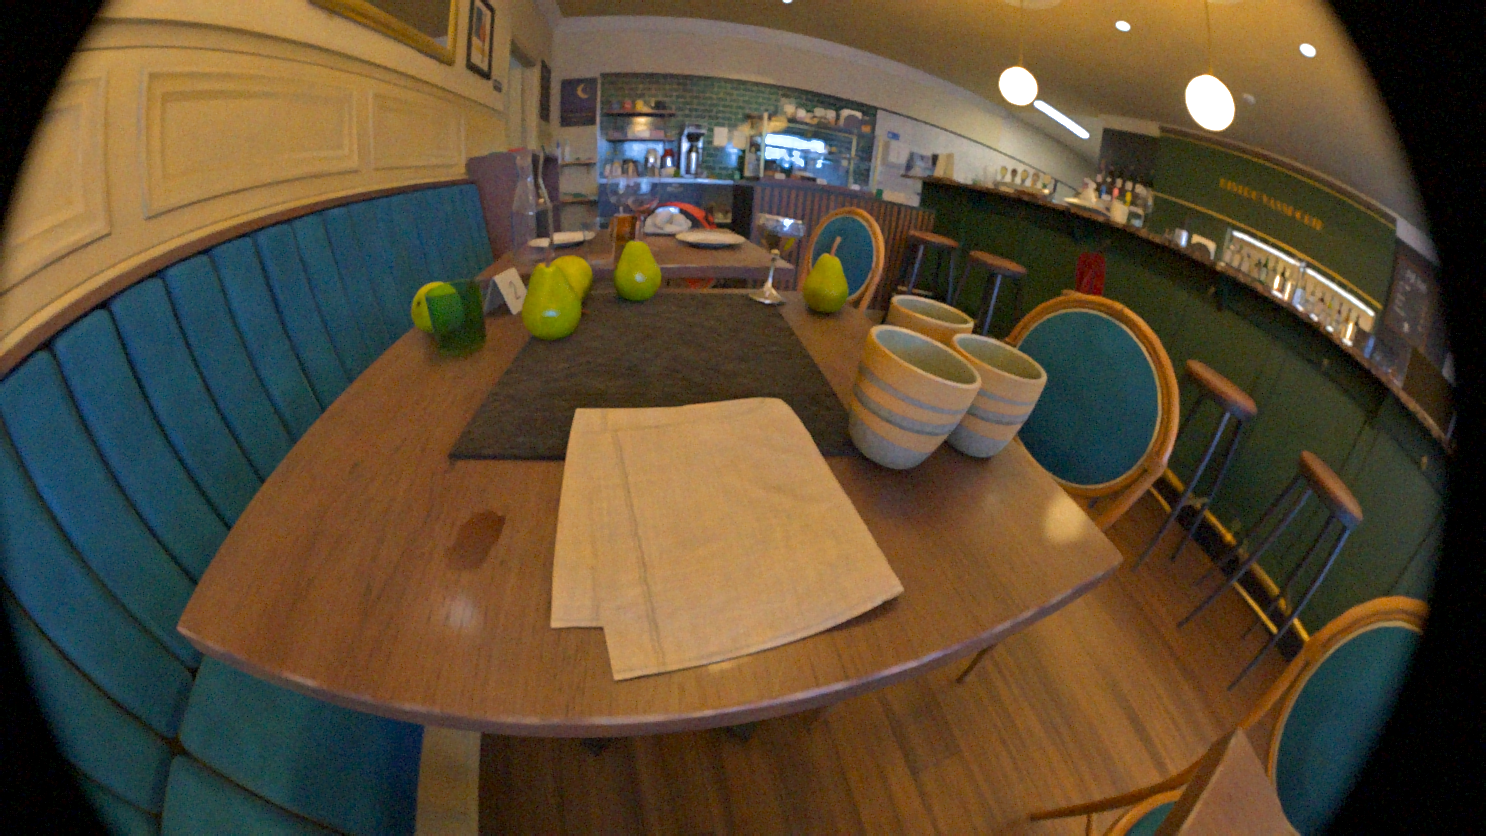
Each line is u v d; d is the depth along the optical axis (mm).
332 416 298
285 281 515
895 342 297
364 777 211
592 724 138
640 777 594
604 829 491
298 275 555
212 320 327
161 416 220
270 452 466
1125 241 1325
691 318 527
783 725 706
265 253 448
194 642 88
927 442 254
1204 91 505
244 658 99
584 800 536
